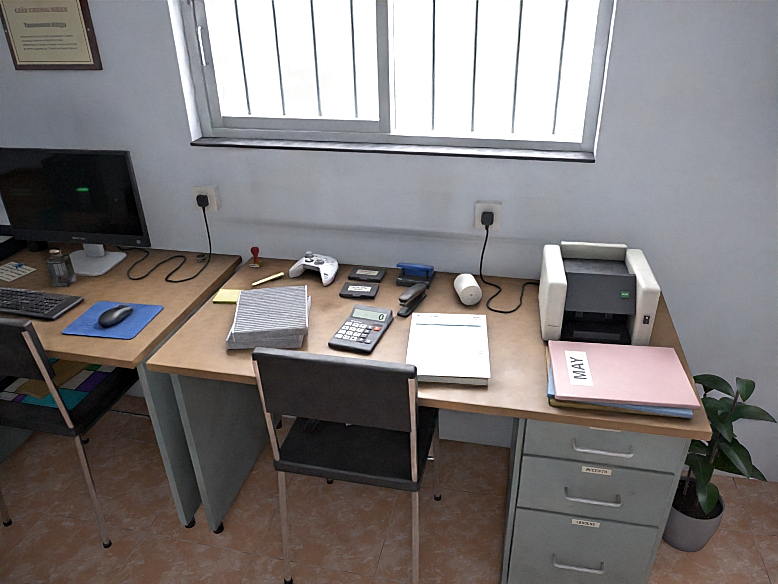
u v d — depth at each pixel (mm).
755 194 1677
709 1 1481
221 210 2081
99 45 1886
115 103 1971
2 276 2024
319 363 1368
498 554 1888
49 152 1903
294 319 1637
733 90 1565
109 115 1997
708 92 1580
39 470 2237
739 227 1730
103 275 2022
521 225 1872
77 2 1816
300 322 1624
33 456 2304
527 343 1612
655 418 1334
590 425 1350
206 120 2001
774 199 1672
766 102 1561
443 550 1905
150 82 1909
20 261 2135
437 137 1862
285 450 1635
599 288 1557
